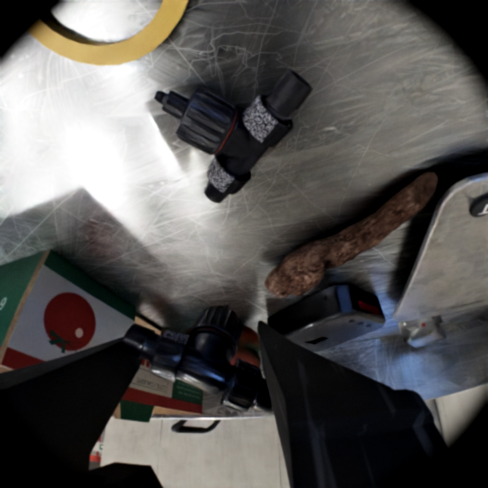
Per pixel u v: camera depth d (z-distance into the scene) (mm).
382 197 163
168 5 81
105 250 204
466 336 346
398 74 104
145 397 264
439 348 351
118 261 216
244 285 250
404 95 112
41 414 70
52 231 185
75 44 89
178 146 134
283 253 210
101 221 178
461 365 326
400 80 106
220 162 125
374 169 146
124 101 114
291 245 201
